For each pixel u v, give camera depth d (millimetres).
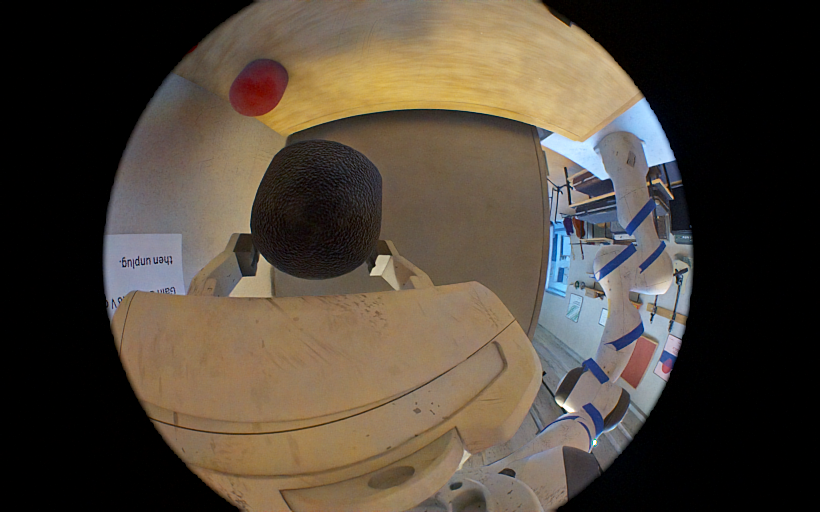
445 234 220
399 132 219
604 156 176
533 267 199
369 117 225
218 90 66
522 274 203
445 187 215
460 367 57
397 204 228
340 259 67
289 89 126
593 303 1989
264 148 218
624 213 155
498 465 58
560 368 1875
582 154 258
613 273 189
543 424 989
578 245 2623
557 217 3184
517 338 72
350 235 64
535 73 73
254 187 222
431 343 58
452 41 70
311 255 59
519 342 70
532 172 188
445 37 67
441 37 68
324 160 56
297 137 253
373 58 101
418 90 153
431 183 218
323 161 55
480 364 60
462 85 132
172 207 83
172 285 90
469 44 69
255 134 186
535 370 53
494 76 103
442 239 221
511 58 68
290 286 272
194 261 128
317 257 61
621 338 134
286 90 126
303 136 250
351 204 62
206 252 149
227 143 141
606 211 738
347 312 54
